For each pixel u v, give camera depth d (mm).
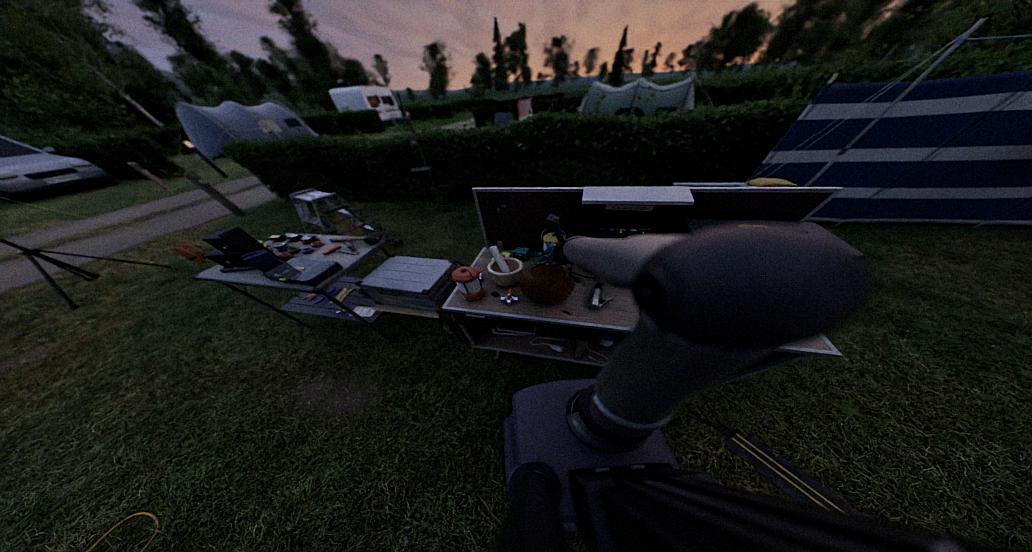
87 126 10309
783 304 98
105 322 1873
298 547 829
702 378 164
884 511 794
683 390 187
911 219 2061
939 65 3636
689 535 140
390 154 2873
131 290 2196
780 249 101
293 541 841
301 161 3159
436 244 2504
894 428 979
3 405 1349
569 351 1070
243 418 1179
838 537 124
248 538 855
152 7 25156
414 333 1562
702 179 2444
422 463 993
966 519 765
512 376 1276
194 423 1172
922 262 1757
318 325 1664
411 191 3344
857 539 120
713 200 692
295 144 3041
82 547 862
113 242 3183
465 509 869
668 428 1034
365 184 3376
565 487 379
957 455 895
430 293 1010
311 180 3519
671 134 2156
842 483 861
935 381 1098
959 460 888
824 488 852
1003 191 1780
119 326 1823
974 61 3359
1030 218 1904
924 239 1986
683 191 669
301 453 1055
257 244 1068
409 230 2837
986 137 1553
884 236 2057
